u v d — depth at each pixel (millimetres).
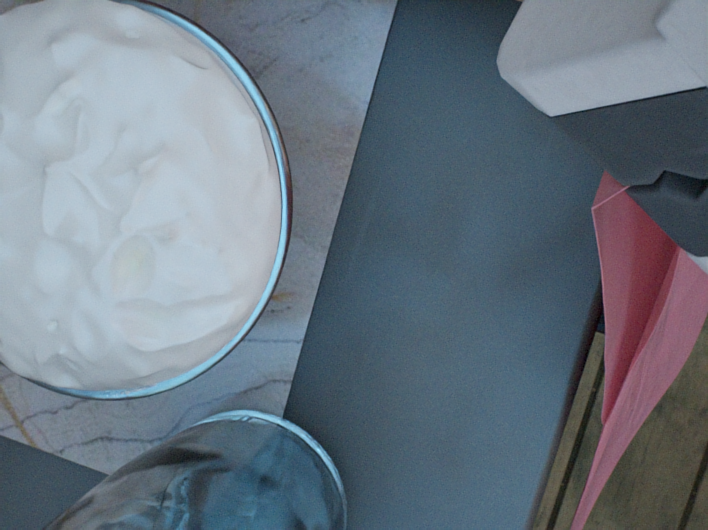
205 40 204
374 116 259
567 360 254
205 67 197
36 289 196
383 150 259
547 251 253
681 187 75
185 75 194
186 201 192
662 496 1140
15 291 197
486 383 259
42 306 197
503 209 254
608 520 1155
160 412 277
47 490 288
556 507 1169
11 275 197
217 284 196
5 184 194
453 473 263
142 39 197
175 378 212
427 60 255
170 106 192
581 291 252
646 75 63
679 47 59
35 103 193
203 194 192
